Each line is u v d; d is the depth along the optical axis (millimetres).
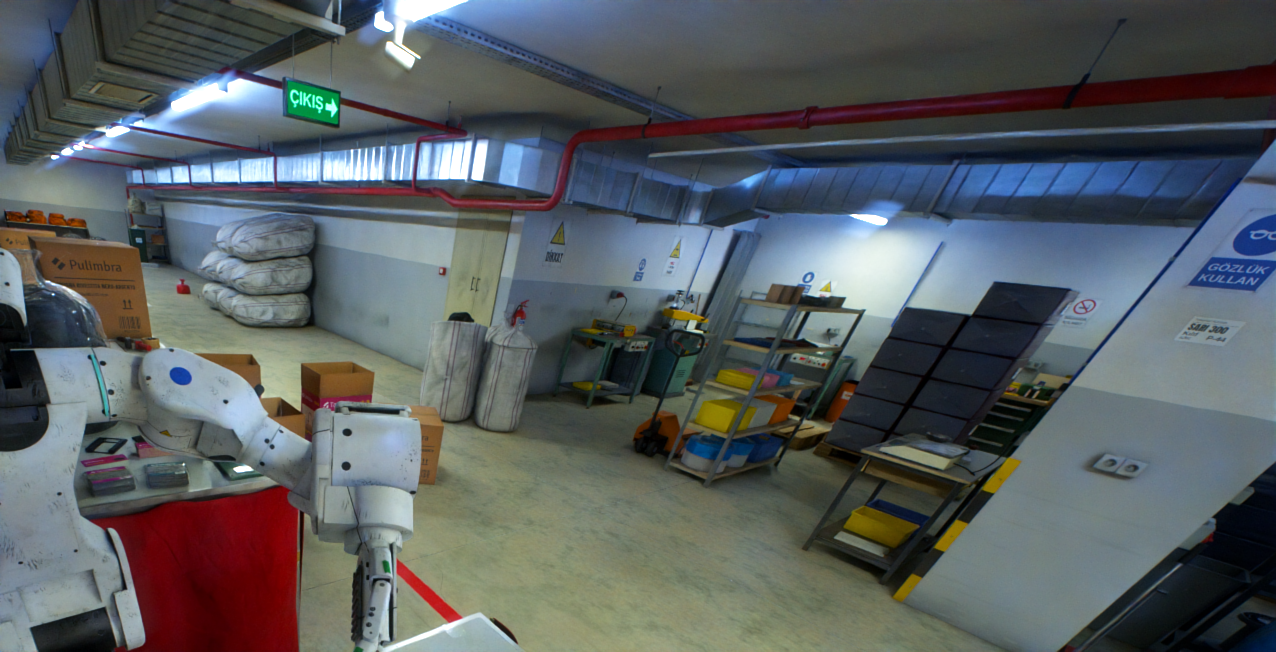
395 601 397
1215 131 2941
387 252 7655
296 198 9550
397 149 5401
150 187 13971
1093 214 3533
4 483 684
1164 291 2308
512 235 5718
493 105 4192
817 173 4652
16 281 580
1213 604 3027
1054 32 2097
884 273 6828
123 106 3700
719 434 4505
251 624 1962
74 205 16680
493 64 3239
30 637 847
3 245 5496
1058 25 2042
